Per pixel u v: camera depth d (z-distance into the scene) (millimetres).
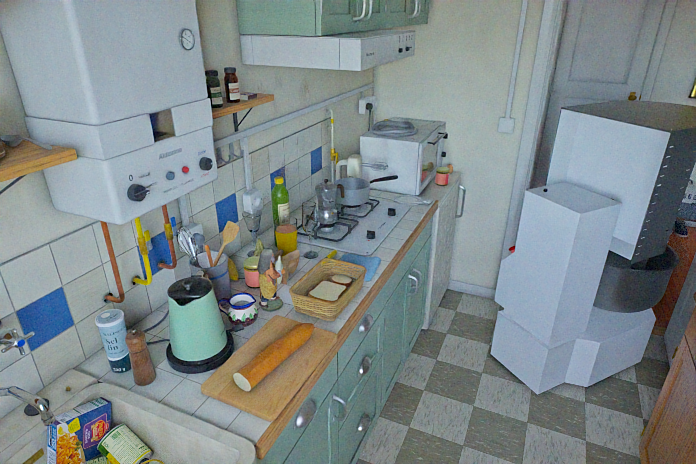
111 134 963
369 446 2059
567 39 3958
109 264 1281
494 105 2615
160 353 1296
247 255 1806
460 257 3087
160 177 1107
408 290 2159
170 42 1060
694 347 1569
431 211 2210
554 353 2232
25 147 915
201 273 1289
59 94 933
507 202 2809
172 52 1071
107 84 933
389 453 2027
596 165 2241
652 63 3775
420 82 2729
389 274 1732
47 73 922
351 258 1762
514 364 2428
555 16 2320
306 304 1427
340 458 1657
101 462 1105
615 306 2325
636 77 3869
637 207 2099
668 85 3803
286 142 2019
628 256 2055
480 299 3095
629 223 2148
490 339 2724
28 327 1101
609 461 1996
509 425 2166
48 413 878
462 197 2817
